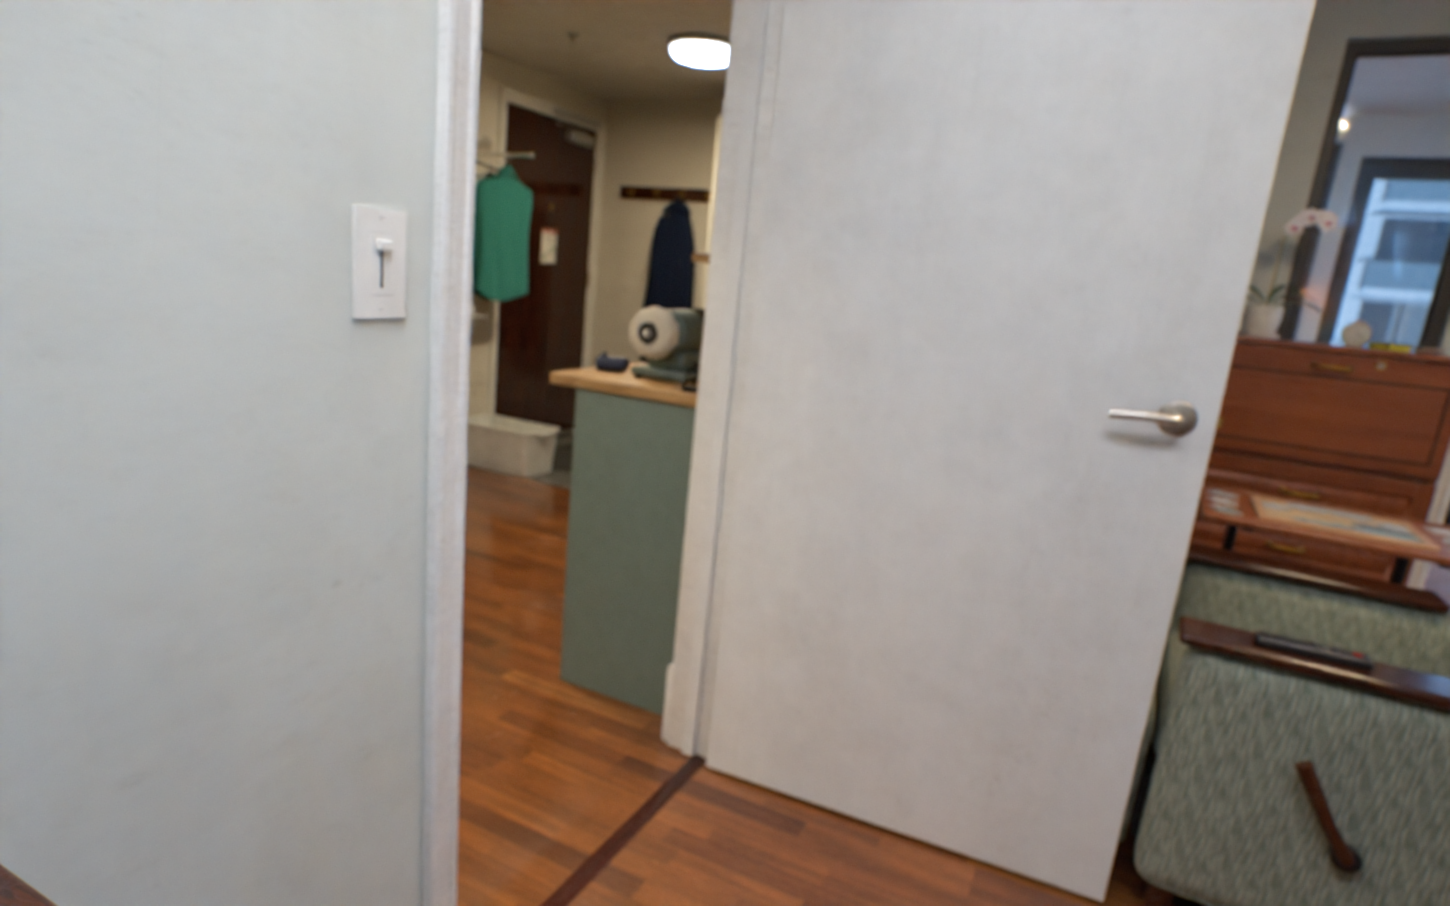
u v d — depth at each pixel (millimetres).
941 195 1587
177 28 677
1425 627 1838
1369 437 2741
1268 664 1443
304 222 814
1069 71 1461
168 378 724
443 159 941
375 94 859
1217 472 2962
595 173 5557
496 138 4673
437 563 1052
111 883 761
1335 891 1451
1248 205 1383
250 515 821
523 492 4317
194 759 813
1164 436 1495
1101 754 1635
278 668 883
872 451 1730
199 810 828
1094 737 1635
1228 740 1498
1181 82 1393
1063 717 1654
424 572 1057
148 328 701
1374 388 2713
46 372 640
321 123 810
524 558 3370
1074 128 1472
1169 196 1429
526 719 2190
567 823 1795
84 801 725
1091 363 1526
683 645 2061
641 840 1763
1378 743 1387
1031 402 1582
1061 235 1511
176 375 730
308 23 778
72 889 730
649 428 2144
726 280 1852
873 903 1639
